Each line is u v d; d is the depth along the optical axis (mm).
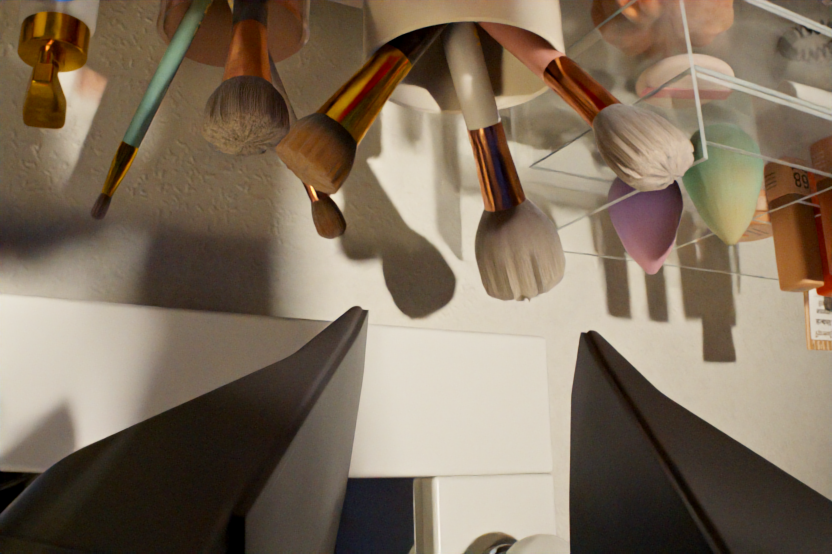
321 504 109
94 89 429
